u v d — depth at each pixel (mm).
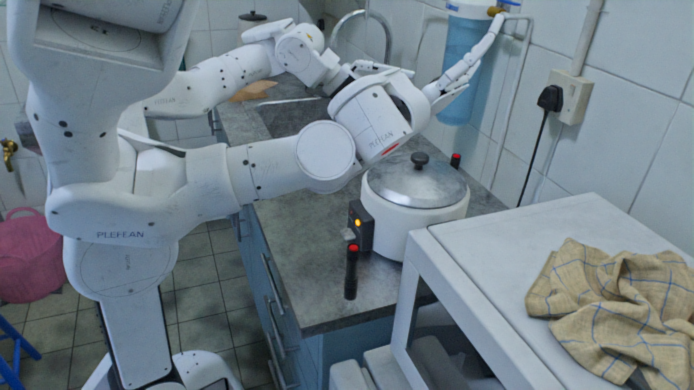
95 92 405
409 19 1414
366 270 897
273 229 995
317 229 1003
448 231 633
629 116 776
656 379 420
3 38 1696
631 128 776
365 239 909
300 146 559
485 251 599
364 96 573
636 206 791
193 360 1278
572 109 850
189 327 1848
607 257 566
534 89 974
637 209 790
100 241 529
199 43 1977
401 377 739
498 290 537
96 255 623
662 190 741
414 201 845
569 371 443
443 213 850
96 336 1781
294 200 1096
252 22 1792
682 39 672
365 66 928
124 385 834
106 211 495
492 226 648
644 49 731
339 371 748
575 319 466
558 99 863
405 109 656
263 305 1533
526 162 1034
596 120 841
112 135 479
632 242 631
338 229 1007
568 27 865
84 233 512
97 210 490
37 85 382
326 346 818
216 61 860
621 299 520
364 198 916
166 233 549
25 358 1673
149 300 778
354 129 582
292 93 1718
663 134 725
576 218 676
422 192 857
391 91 615
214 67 853
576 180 908
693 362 440
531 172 1024
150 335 816
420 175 891
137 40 422
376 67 929
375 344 871
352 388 722
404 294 677
